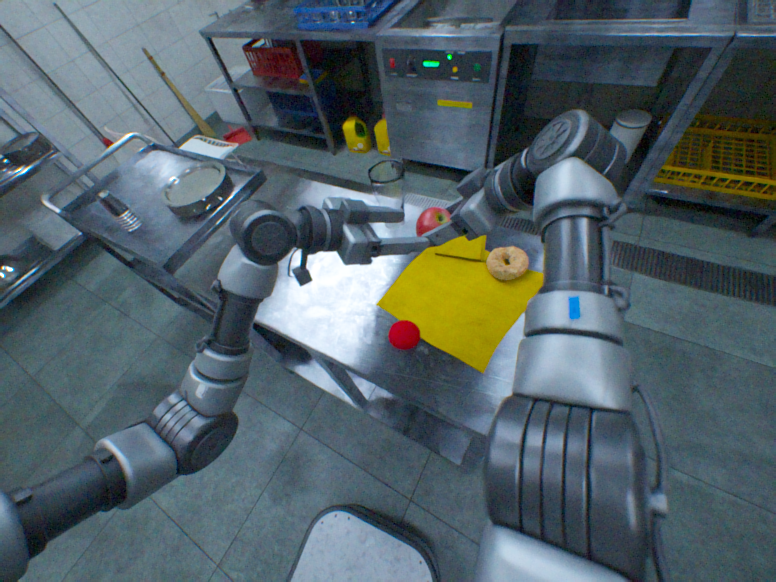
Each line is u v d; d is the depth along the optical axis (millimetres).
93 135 2530
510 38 1439
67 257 2510
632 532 165
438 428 1212
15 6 2008
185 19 2806
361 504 1273
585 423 204
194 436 420
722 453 1168
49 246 2296
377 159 2519
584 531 177
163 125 2926
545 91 2146
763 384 1263
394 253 497
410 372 656
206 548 1281
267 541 1259
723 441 1186
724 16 1197
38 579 1322
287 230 398
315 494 1319
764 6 1188
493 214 426
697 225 1705
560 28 1352
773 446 1154
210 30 2253
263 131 3084
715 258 1585
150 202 1208
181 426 427
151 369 1797
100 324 2054
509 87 1879
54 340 2047
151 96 2775
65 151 2053
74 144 2451
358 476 1329
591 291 262
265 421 1523
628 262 1654
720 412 1236
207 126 3064
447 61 1617
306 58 2074
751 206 1507
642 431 1246
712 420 1227
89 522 1410
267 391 1605
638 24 1274
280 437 1470
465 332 682
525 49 1912
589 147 307
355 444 1399
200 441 431
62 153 2049
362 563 969
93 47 2315
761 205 1500
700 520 1081
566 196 294
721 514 1080
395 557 964
